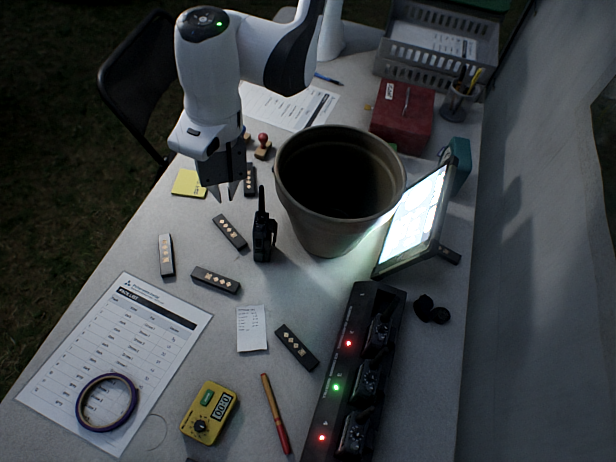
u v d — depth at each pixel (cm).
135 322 76.2
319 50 126.4
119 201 180.0
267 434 68.0
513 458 68.2
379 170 83.0
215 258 85.6
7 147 189.1
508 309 86.7
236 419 68.8
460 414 94.7
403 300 78.1
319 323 79.9
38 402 67.1
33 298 151.6
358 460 62.2
